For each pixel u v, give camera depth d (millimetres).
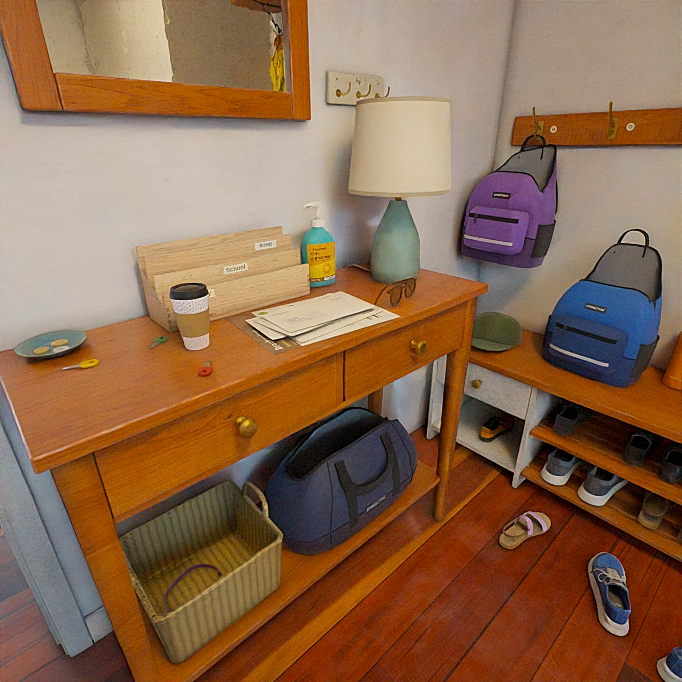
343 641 1081
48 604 969
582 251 1498
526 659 1039
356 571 1258
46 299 790
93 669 1027
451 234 1601
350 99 1090
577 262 1521
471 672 1015
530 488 1556
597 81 1326
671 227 1295
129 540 965
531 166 1488
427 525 1409
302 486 1070
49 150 726
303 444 1238
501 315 1565
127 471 594
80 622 1035
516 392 1438
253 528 1064
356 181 981
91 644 1076
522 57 1462
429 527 1401
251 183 993
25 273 757
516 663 1031
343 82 1060
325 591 1202
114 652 1061
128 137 798
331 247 1054
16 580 1241
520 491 1543
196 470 674
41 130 710
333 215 1189
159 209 875
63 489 540
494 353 1534
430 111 887
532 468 1564
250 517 1065
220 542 1128
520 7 1423
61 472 532
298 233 1128
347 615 1140
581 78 1355
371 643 1076
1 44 648
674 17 1159
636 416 1172
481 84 1445
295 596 1009
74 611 1015
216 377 657
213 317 870
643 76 1242
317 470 1070
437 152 924
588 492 1382
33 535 895
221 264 881
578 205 1466
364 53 1091
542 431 1449
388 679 1003
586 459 1331
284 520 1074
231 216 985
